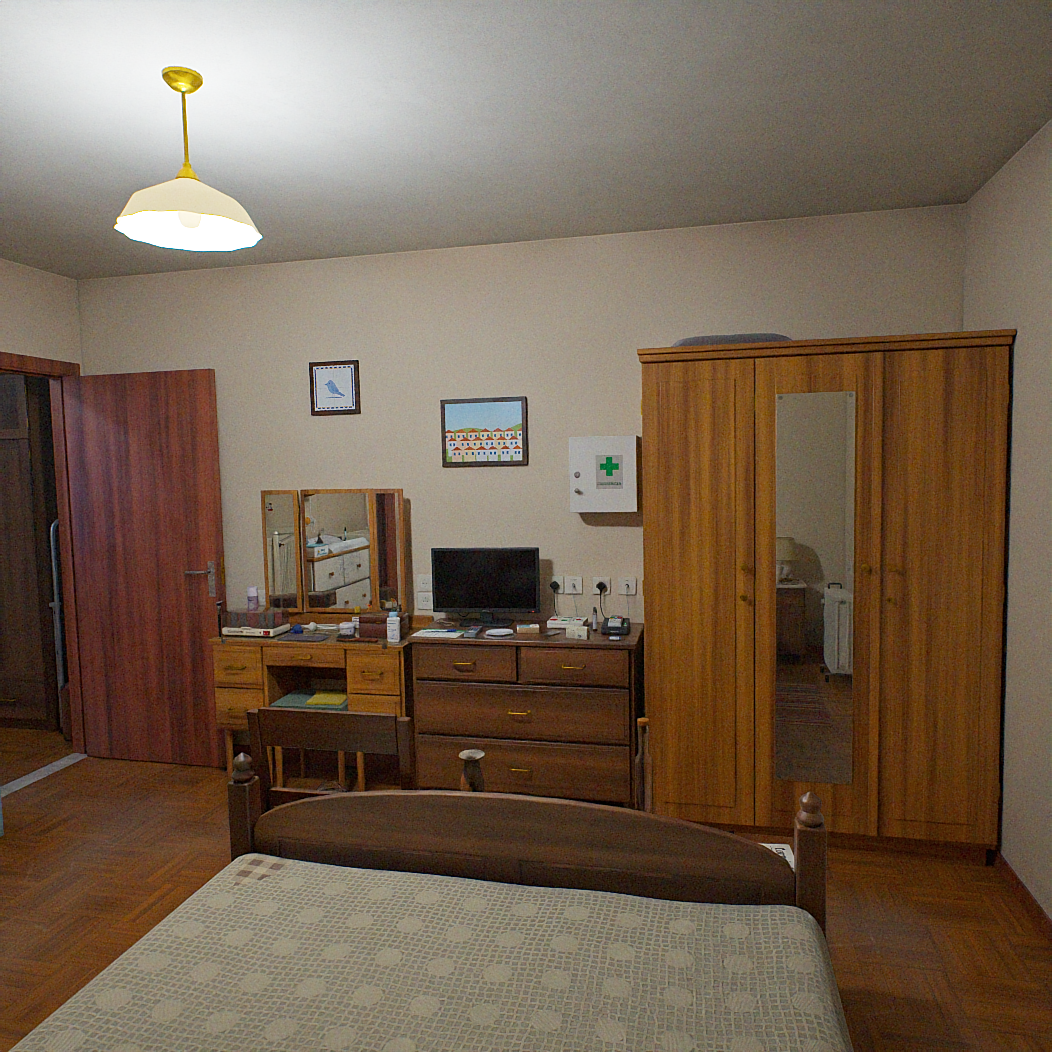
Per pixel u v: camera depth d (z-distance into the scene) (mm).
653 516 3029
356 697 3525
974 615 2799
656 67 2056
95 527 4093
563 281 3604
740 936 1573
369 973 1485
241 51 1935
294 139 2456
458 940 1583
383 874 1844
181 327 4059
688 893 1741
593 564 3674
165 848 3180
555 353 3637
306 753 4078
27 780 3920
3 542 4575
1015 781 2724
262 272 3934
